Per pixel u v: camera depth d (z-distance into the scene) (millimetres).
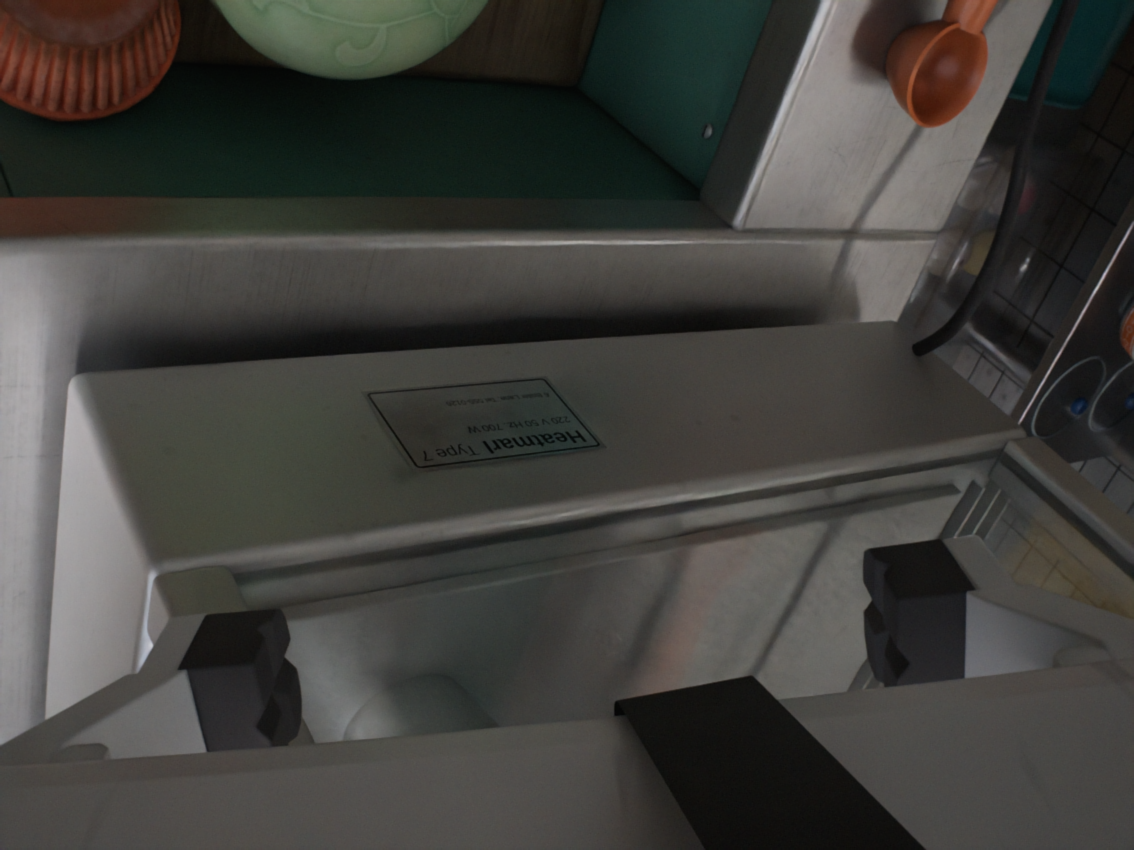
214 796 106
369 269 409
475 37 540
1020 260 1944
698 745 101
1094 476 1868
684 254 481
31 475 391
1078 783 94
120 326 374
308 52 400
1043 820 91
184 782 109
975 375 2037
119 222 364
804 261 521
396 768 107
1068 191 1860
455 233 421
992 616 140
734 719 106
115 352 379
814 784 90
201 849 100
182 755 115
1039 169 1748
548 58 566
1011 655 139
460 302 438
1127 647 125
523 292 451
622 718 112
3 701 445
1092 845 88
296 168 438
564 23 559
